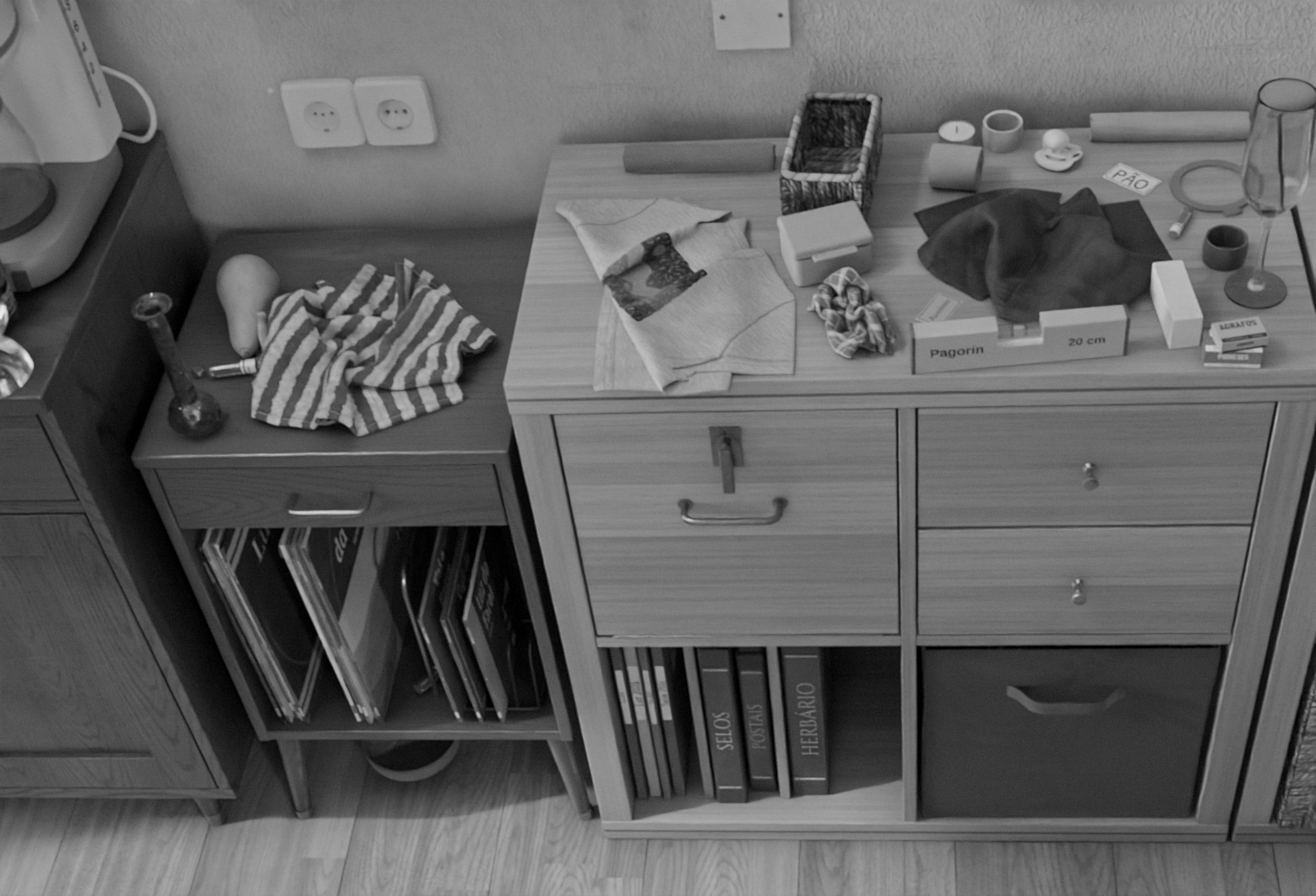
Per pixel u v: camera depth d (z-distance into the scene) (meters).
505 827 2.335
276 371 1.897
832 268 1.796
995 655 2.009
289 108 2.007
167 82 2.006
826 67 1.942
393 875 2.300
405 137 2.026
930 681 2.049
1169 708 2.062
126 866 2.342
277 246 2.097
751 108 1.985
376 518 1.926
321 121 2.025
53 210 1.868
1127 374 1.686
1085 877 2.218
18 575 1.958
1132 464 1.773
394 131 2.021
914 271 1.808
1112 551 1.866
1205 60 1.908
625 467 1.819
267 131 2.046
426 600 2.088
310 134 2.031
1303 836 2.212
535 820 2.339
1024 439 1.758
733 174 1.940
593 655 2.040
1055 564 1.885
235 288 1.962
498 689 2.177
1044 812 2.225
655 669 2.111
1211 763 2.117
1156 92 1.940
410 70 1.976
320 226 2.141
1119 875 2.216
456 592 2.114
